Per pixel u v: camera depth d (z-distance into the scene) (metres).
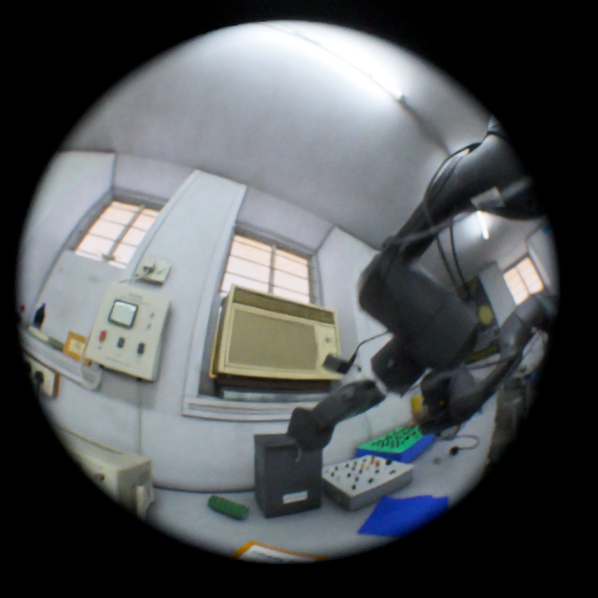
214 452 0.432
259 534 0.163
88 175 0.551
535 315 0.169
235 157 0.982
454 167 0.114
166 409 0.434
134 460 0.186
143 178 0.941
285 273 1.485
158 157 0.870
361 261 1.447
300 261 1.643
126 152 0.745
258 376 0.720
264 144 0.915
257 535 0.158
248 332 0.787
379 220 1.414
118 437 0.292
